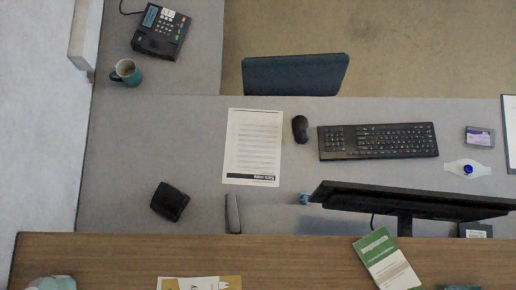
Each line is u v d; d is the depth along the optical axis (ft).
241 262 3.665
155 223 4.924
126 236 3.730
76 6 4.842
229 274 3.639
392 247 3.632
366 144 5.092
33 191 4.031
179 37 5.507
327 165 5.105
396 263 3.595
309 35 8.306
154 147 5.177
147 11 5.504
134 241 3.718
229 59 8.170
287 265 3.657
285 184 5.044
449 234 4.875
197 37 5.589
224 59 8.171
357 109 5.301
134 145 5.185
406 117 5.269
